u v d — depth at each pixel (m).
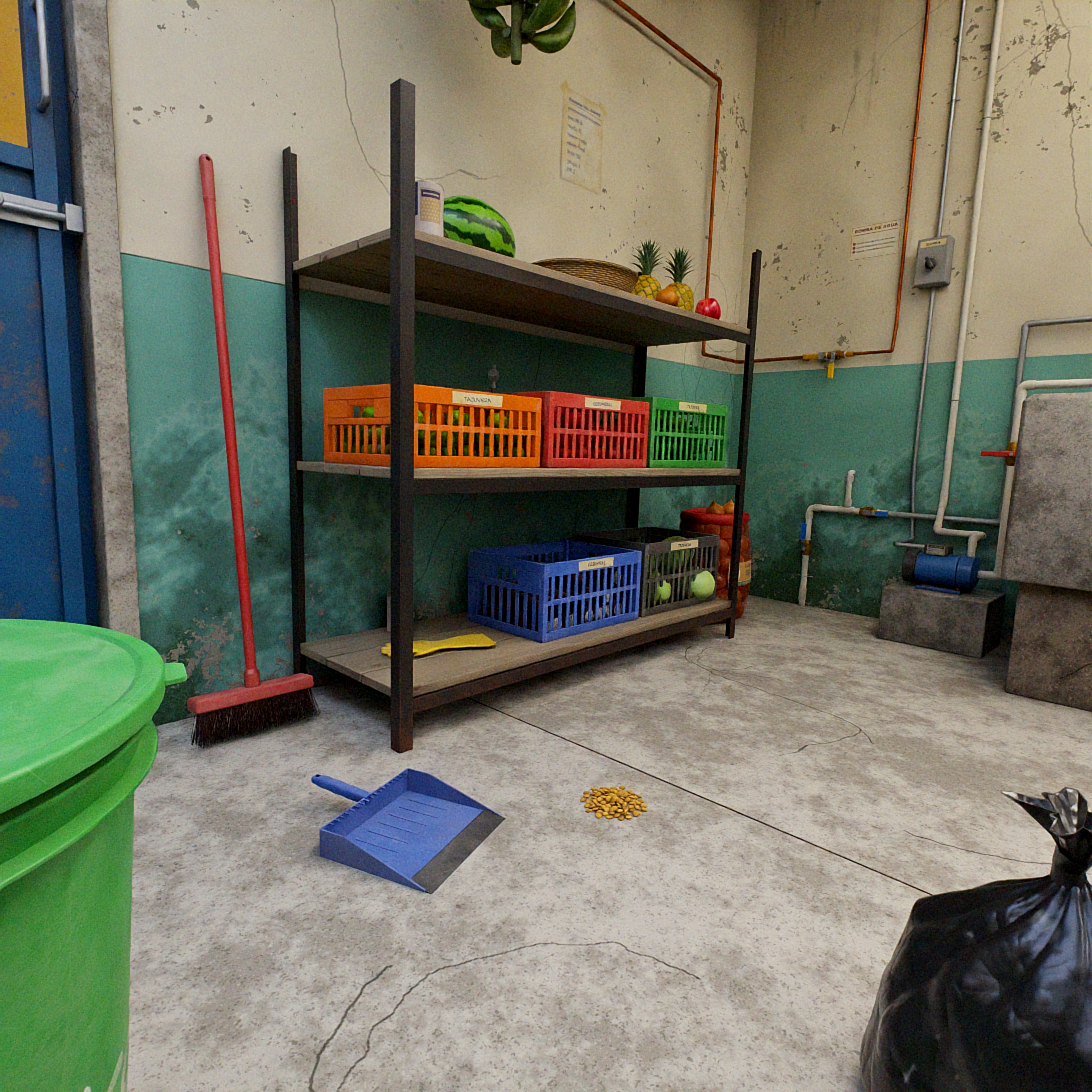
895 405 2.793
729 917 1.001
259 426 1.693
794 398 3.082
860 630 2.697
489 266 1.513
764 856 1.156
